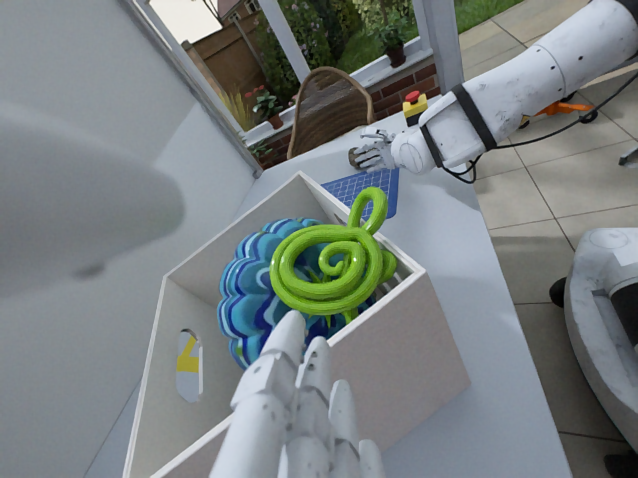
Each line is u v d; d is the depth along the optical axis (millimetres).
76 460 523
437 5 1425
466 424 290
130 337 646
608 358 542
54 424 507
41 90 591
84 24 698
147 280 707
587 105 1294
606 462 584
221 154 1042
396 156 494
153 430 207
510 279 1034
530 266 1028
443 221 492
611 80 1446
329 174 857
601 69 291
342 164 857
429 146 401
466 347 339
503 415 280
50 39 625
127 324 646
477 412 292
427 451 292
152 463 191
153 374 241
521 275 1023
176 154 863
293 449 67
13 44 566
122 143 721
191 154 916
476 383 309
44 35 617
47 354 517
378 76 1701
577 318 609
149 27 836
